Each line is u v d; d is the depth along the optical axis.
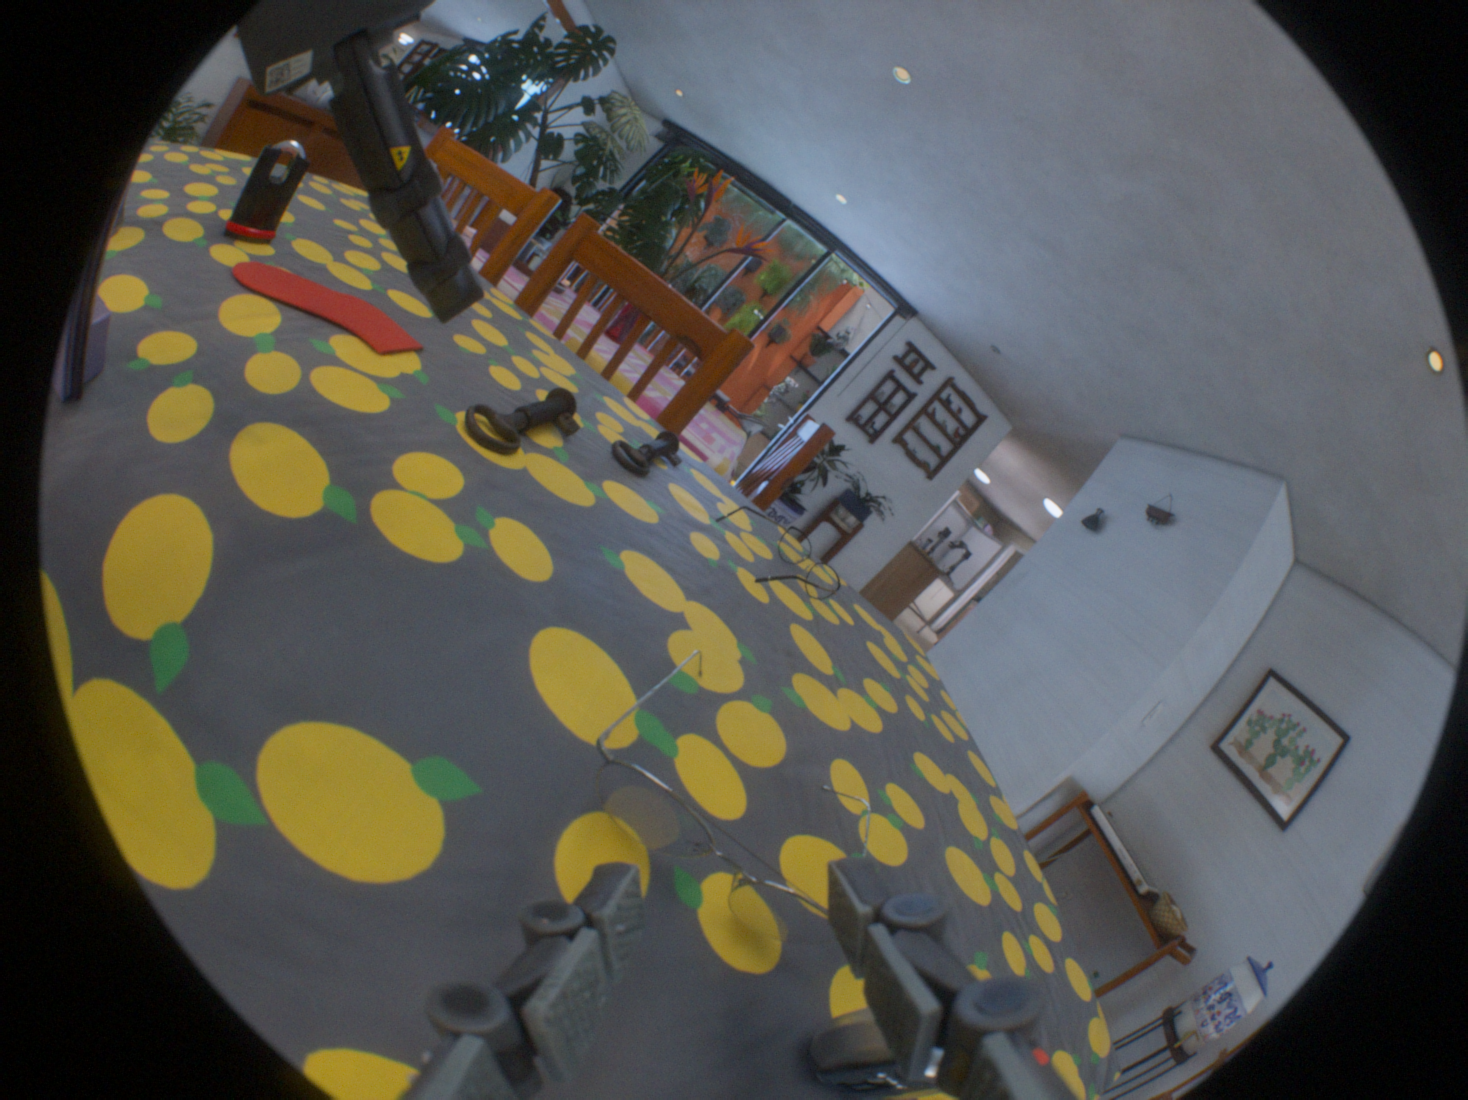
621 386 1.018
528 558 0.237
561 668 0.193
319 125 0.572
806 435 1.543
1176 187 0.600
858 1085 0.057
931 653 2.401
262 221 0.144
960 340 3.009
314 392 0.165
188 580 0.056
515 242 0.727
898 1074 0.055
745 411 5.015
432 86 1.036
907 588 4.159
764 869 0.169
